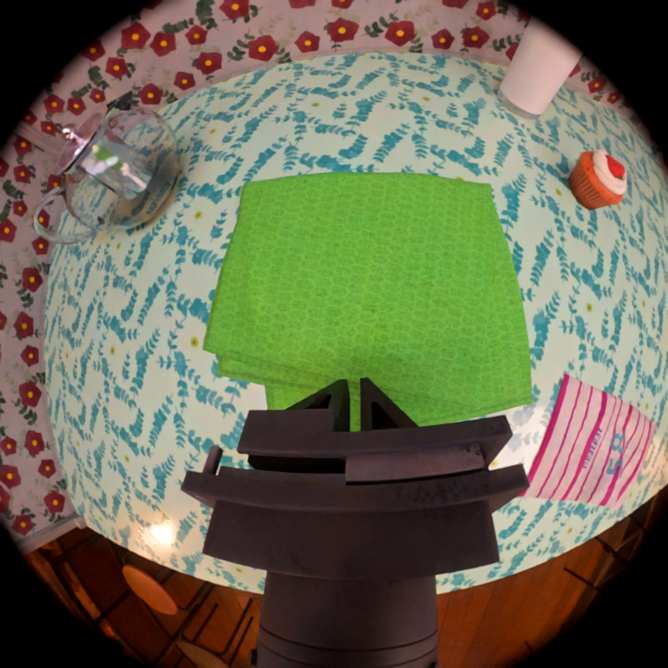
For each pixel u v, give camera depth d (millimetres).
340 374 203
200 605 759
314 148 232
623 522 651
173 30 138
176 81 232
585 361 187
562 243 196
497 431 61
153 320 243
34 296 258
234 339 224
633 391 172
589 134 188
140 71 183
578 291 192
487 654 680
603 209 187
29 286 245
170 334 239
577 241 193
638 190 173
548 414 191
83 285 267
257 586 214
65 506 243
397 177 206
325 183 214
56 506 223
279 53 229
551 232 198
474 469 57
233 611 924
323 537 52
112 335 252
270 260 215
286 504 57
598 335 186
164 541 232
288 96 243
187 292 239
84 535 837
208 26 152
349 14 166
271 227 216
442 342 194
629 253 179
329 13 164
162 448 235
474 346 190
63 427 264
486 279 191
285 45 215
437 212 200
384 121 225
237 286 224
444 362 193
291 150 235
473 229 195
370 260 207
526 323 199
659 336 165
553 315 195
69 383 263
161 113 274
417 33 189
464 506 51
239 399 227
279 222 215
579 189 178
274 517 57
